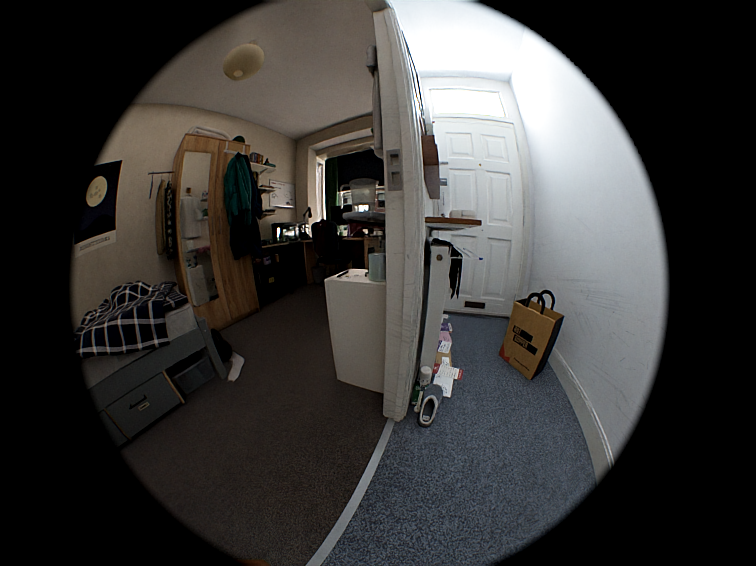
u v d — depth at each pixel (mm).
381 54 278
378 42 249
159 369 430
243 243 1463
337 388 899
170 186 715
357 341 820
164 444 236
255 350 1182
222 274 1372
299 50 578
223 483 254
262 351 1180
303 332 1485
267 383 881
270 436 556
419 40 506
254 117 1468
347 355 872
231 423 557
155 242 905
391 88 335
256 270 1877
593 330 425
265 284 2026
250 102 1130
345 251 3071
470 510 219
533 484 192
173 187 831
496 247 1409
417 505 296
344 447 558
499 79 691
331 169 2833
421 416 659
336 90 1325
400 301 533
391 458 505
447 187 1431
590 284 487
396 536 184
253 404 711
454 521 197
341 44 595
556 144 530
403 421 682
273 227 2482
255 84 858
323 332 1493
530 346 768
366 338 795
